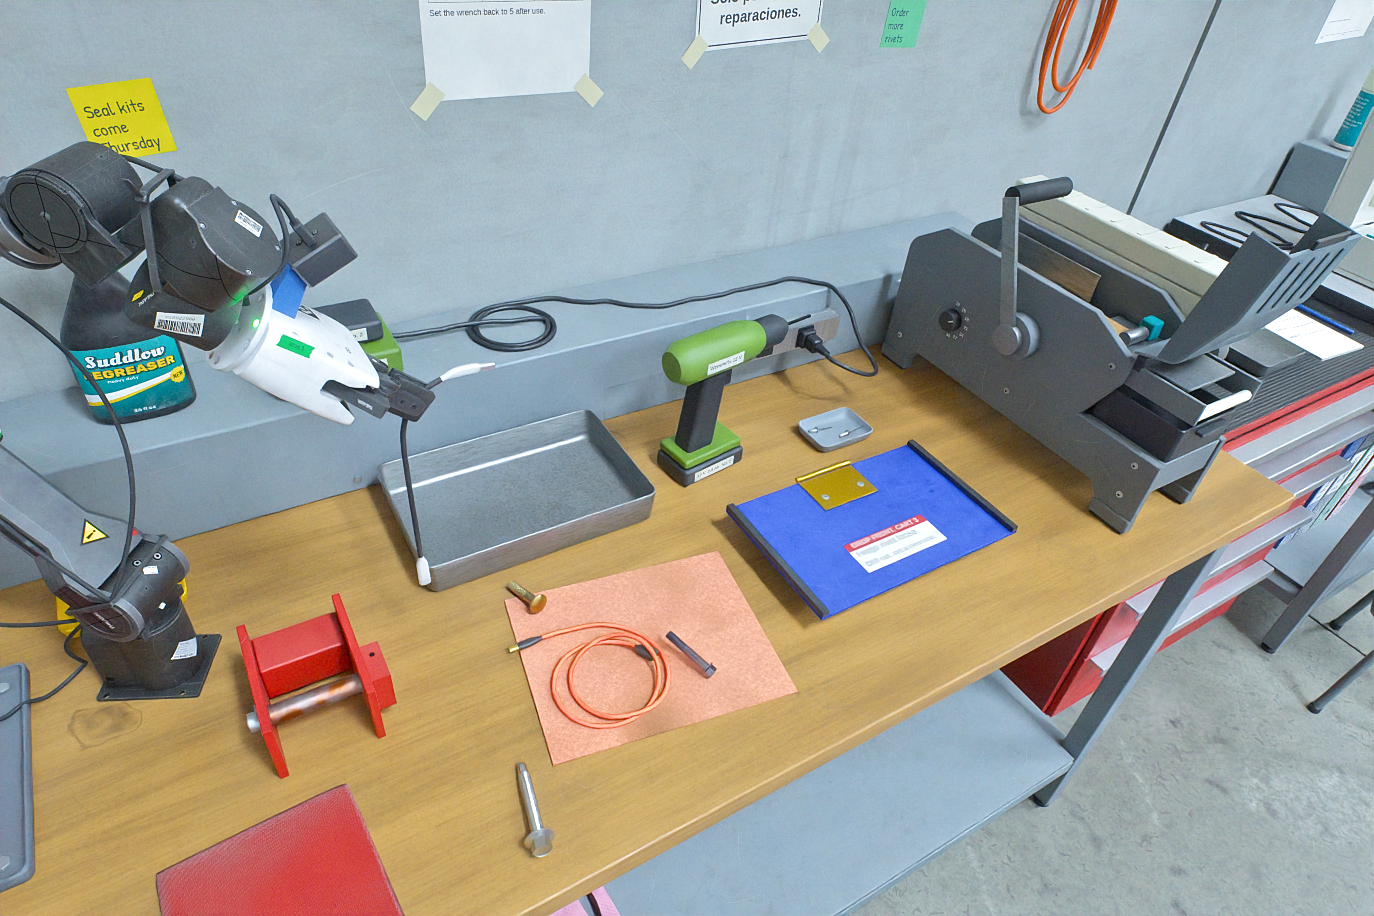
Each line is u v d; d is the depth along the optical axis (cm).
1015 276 116.4
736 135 130.3
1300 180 221.3
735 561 106.8
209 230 53.7
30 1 80.3
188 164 94.8
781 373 140.9
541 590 100.6
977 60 147.0
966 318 129.7
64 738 81.5
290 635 86.5
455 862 75.5
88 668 87.6
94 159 54.9
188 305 57.7
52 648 89.1
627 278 132.6
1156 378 107.3
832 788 160.3
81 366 68.7
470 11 100.6
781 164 138.0
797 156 138.8
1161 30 167.7
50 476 89.8
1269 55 192.2
